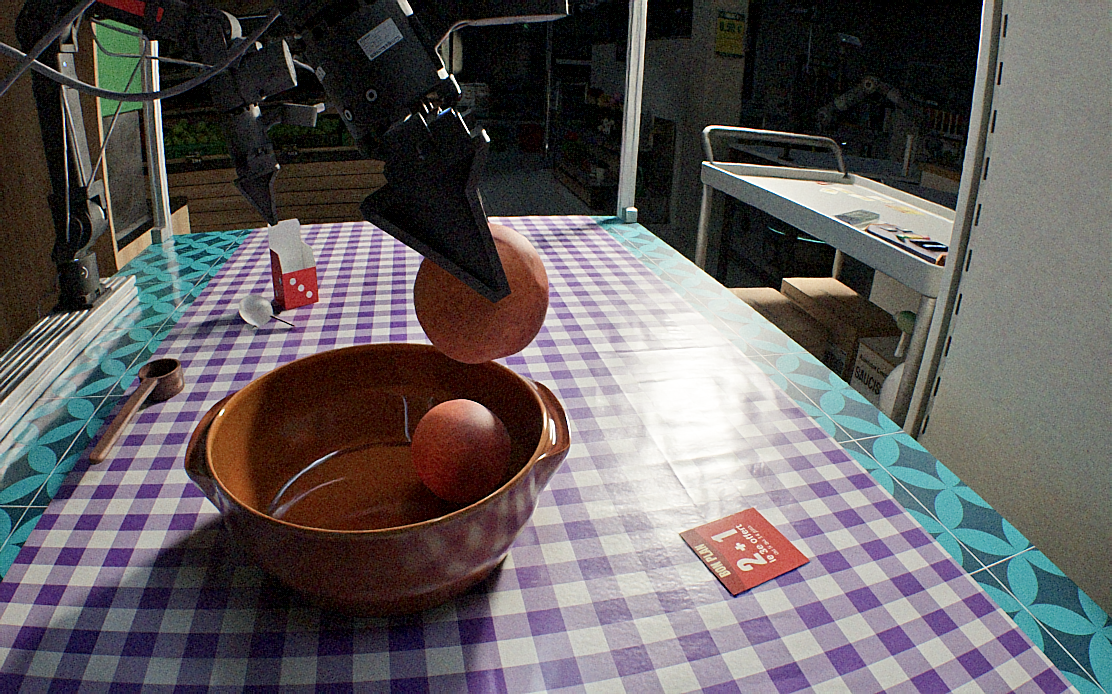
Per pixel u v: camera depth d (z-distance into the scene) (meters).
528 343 0.341
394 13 0.264
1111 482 0.411
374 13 0.258
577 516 0.472
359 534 0.313
